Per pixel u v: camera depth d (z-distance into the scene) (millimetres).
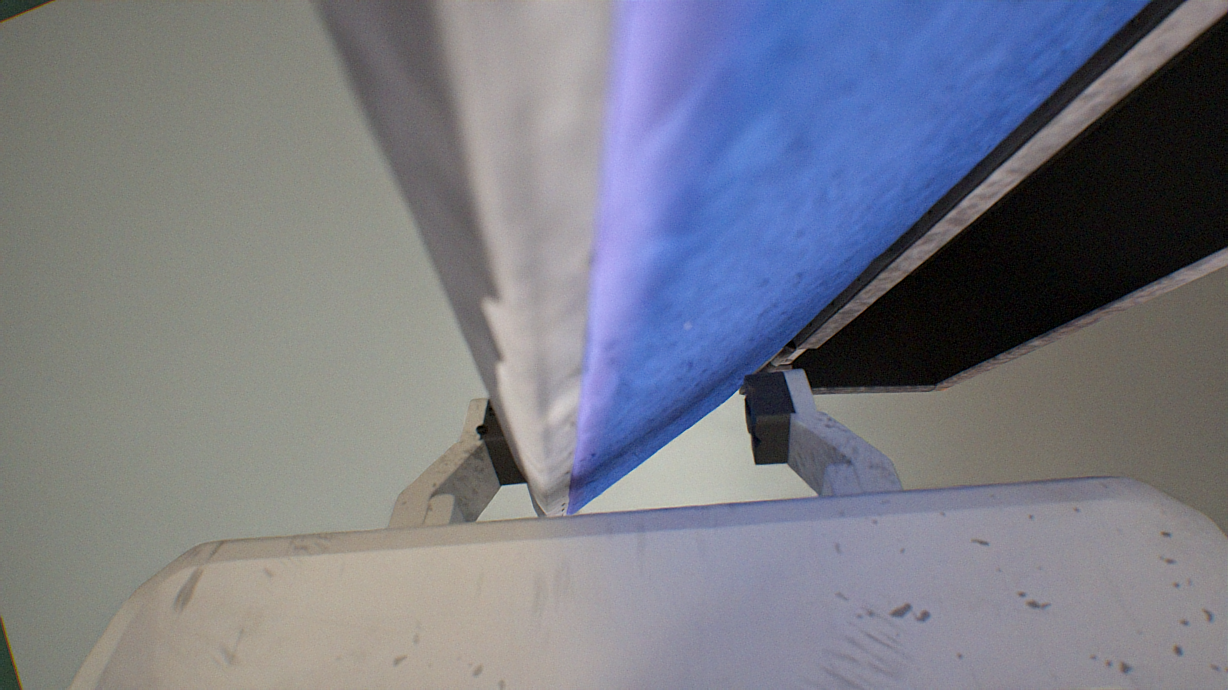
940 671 100
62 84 570
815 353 297
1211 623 100
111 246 581
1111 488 120
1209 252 172
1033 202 234
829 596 111
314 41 501
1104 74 101
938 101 57
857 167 59
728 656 106
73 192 583
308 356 544
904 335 302
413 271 507
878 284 176
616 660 108
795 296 115
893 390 296
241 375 564
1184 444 391
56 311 609
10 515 664
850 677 101
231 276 552
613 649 109
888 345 300
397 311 516
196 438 587
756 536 121
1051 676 97
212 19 522
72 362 613
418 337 515
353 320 528
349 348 532
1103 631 101
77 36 558
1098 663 98
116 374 601
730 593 114
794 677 102
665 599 114
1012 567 111
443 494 149
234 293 554
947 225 146
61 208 590
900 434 432
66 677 677
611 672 106
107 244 582
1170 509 115
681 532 124
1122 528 113
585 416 83
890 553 115
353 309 526
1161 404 391
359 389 535
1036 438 412
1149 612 102
